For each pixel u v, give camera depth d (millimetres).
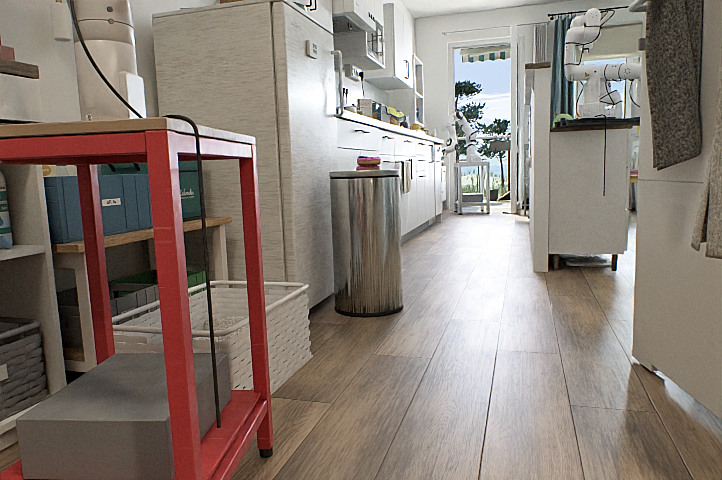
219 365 1027
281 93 1968
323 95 2317
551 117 6970
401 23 5103
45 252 1292
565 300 2366
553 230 2990
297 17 2046
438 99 7483
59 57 1732
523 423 1256
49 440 806
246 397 1101
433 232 5011
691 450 1109
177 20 2053
